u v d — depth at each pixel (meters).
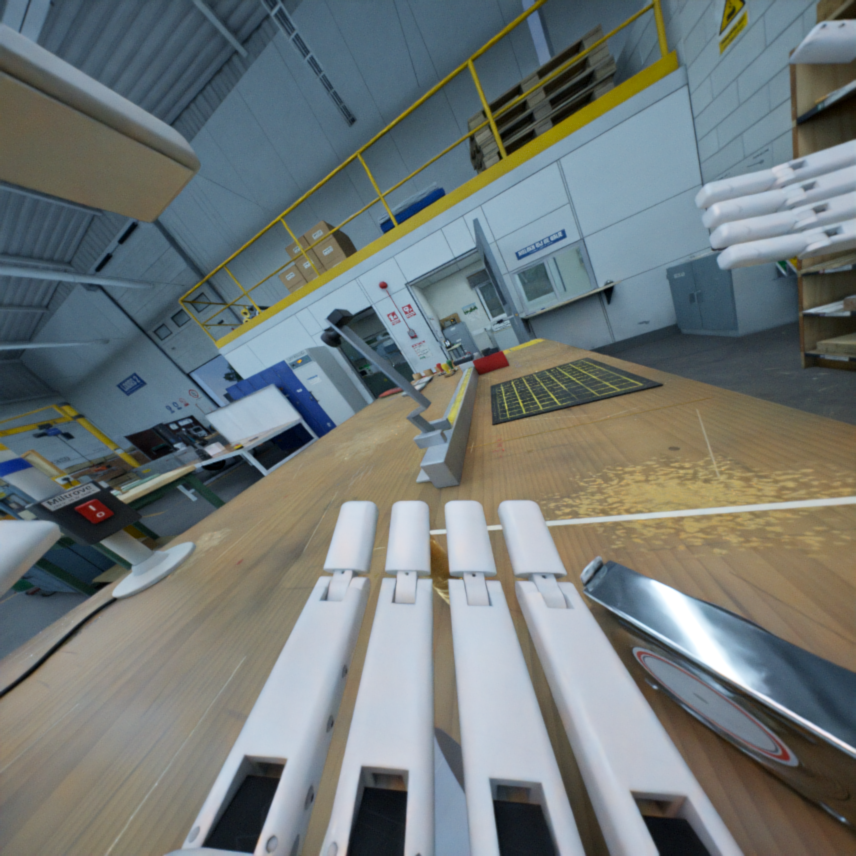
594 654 0.057
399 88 4.249
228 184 5.554
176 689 0.187
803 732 0.060
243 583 0.278
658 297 2.860
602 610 0.095
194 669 0.198
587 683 0.052
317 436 4.552
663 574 0.142
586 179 2.532
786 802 0.076
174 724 0.164
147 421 10.720
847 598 0.109
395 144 4.611
